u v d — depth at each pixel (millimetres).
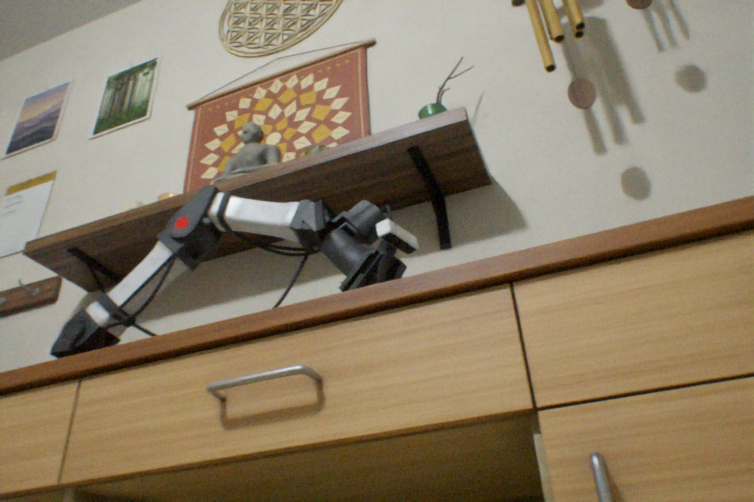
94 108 2122
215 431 734
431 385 662
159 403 786
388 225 990
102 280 1611
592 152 1298
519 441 703
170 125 1908
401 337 703
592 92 1146
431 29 1677
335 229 1089
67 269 1557
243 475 776
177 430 755
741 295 590
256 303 1436
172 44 2138
